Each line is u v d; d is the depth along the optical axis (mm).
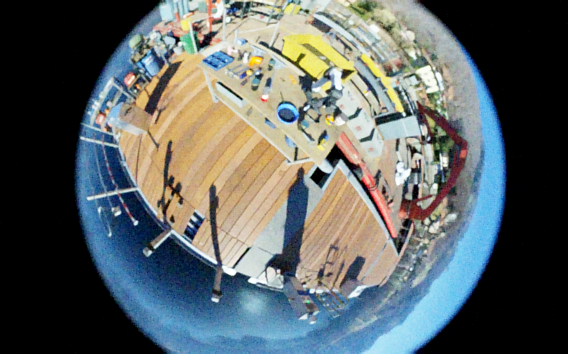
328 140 1045
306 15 1862
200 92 1190
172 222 1065
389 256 4143
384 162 2853
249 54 724
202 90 1198
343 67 1566
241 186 1528
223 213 1436
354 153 2316
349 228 2318
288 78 887
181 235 1148
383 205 3032
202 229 1305
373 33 1498
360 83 2036
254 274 1572
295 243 1841
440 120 1597
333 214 2108
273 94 847
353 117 1925
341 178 2146
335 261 2252
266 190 1653
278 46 1585
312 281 2047
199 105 1221
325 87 1616
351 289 2135
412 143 3462
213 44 1092
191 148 1240
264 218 1649
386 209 3059
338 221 2169
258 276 1624
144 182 860
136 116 442
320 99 623
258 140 1591
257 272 1593
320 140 1013
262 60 781
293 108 892
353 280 2500
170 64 702
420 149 3914
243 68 728
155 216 946
